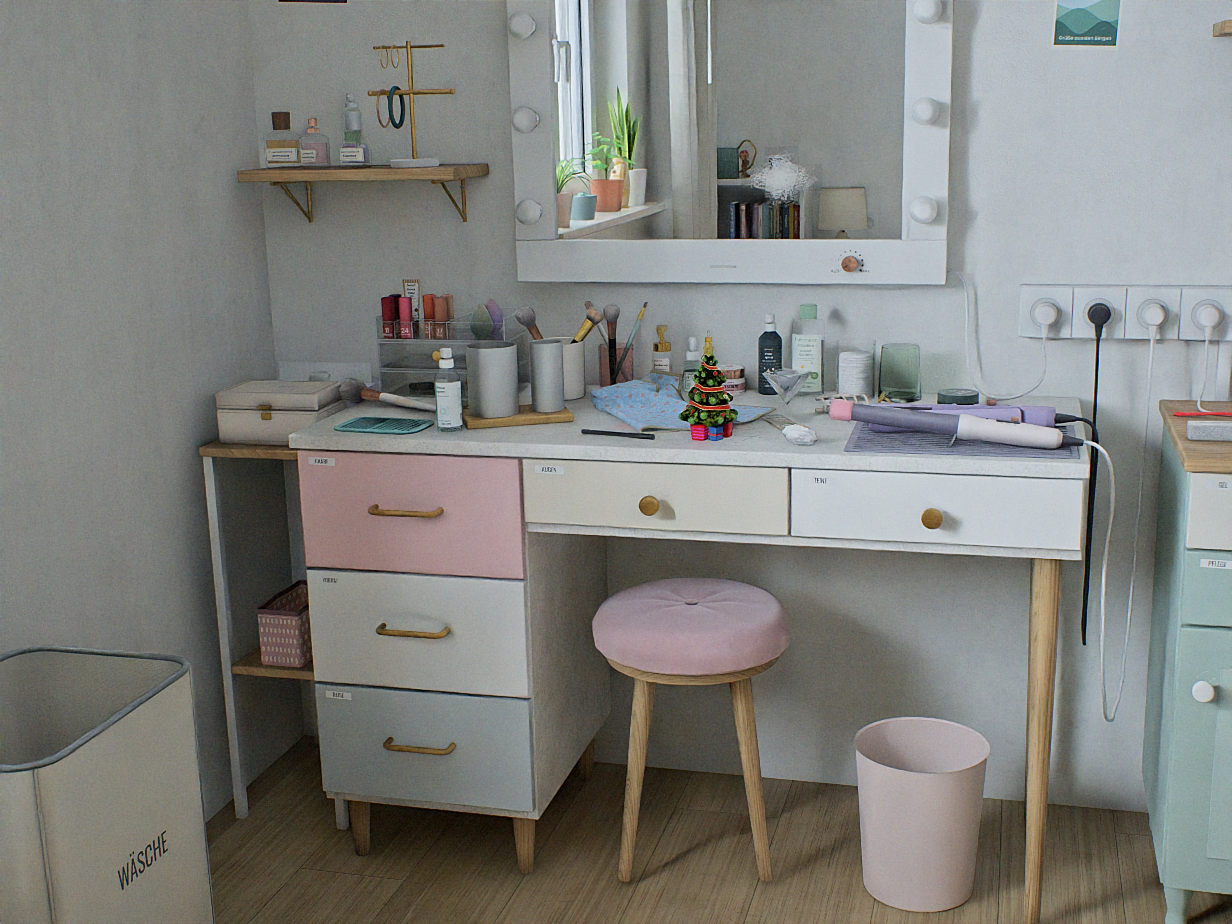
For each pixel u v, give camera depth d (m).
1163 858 2.253
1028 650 2.588
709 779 2.850
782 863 2.530
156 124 2.486
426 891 2.468
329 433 2.376
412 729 2.448
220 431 2.591
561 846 2.606
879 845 2.369
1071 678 2.655
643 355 2.721
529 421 2.397
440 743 2.440
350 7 2.711
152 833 1.980
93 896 1.855
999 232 2.511
